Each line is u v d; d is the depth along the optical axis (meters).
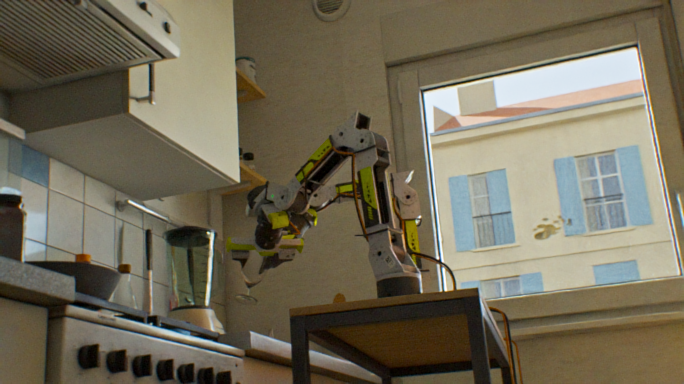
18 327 1.261
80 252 2.418
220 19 2.745
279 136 3.312
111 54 2.091
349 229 3.116
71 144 2.299
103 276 1.501
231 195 3.310
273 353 1.966
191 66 2.497
